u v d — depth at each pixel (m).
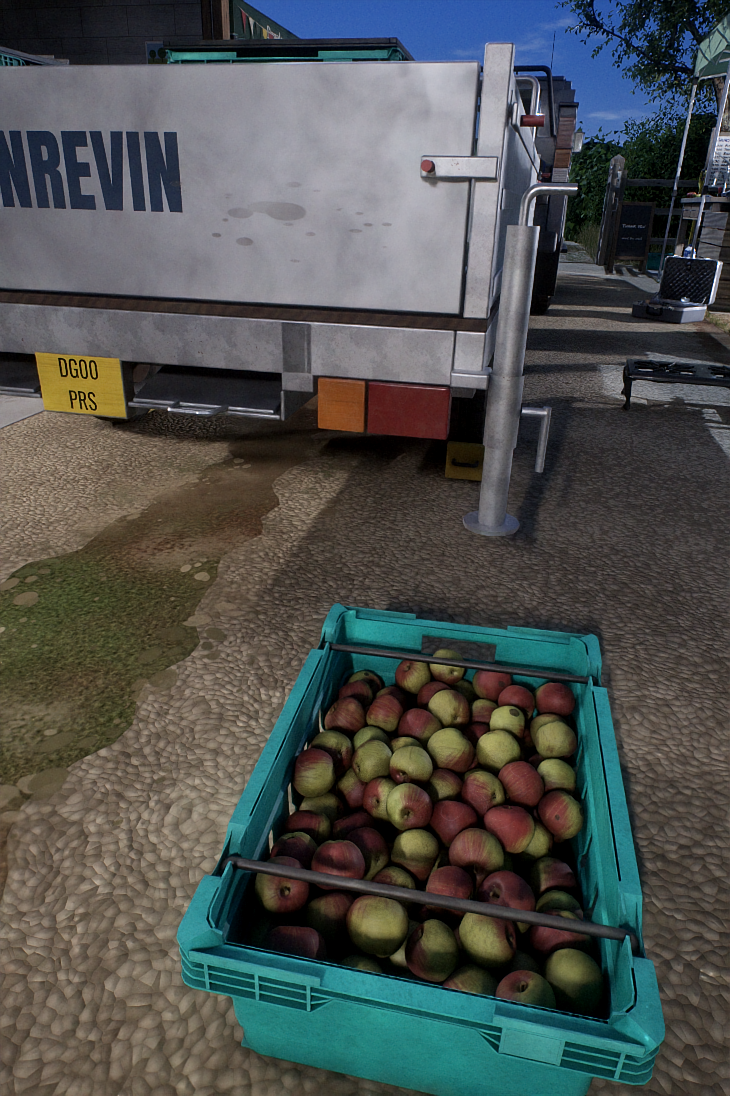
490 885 0.741
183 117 1.144
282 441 2.554
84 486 2.118
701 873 0.936
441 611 1.525
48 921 0.852
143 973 0.798
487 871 0.766
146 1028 0.745
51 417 2.761
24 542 1.770
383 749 0.899
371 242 1.156
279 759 0.829
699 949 0.840
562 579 1.666
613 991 0.638
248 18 6.699
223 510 1.976
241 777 1.071
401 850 0.788
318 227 1.166
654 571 1.711
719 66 7.863
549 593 1.605
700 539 1.883
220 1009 0.765
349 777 0.925
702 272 5.494
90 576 1.620
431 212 1.118
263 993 0.618
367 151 1.104
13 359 1.511
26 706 1.205
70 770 1.075
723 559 1.779
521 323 1.128
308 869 0.768
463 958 0.704
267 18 7.106
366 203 1.134
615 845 0.720
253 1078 0.706
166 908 0.871
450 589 1.613
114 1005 0.765
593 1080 0.712
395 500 2.078
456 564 1.725
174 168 1.179
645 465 2.414
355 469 2.309
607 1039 0.557
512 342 1.139
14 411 2.819
